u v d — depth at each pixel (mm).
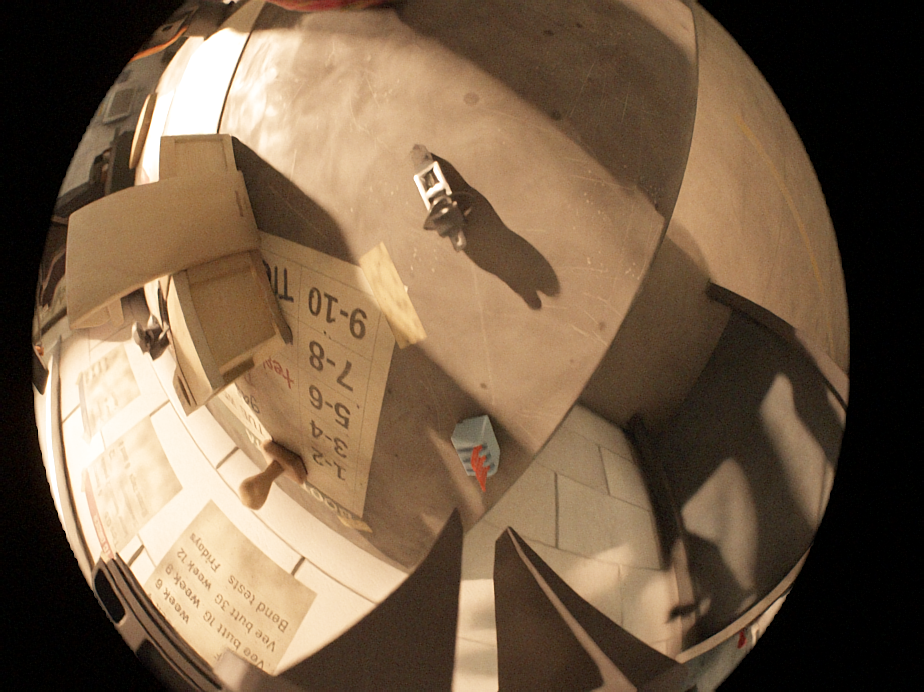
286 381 186
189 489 225
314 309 147
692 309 614
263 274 147
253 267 140
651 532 453
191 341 94
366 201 113
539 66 64
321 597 222
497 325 118
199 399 121
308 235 130
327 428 189
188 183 84
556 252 97
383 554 268
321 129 102
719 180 379
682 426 580
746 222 367
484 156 90
